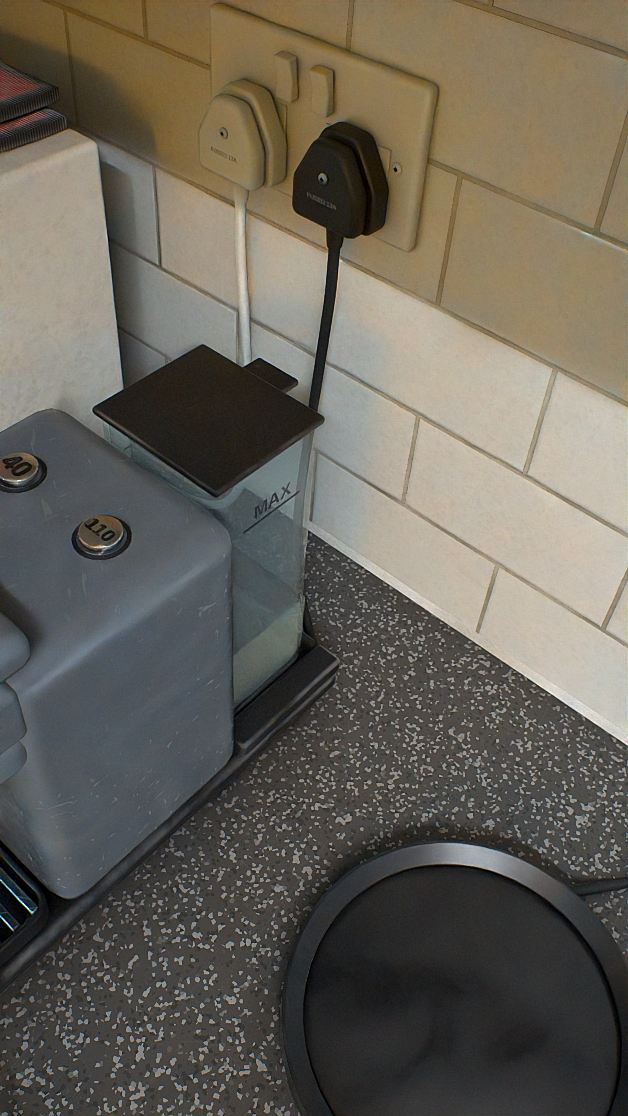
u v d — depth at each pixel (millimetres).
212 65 517
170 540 401
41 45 619
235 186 531
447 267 498
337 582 679
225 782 552
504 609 616
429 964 488
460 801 569
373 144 468
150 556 395
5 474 415
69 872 462
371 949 492
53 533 400
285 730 595
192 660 439
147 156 609
